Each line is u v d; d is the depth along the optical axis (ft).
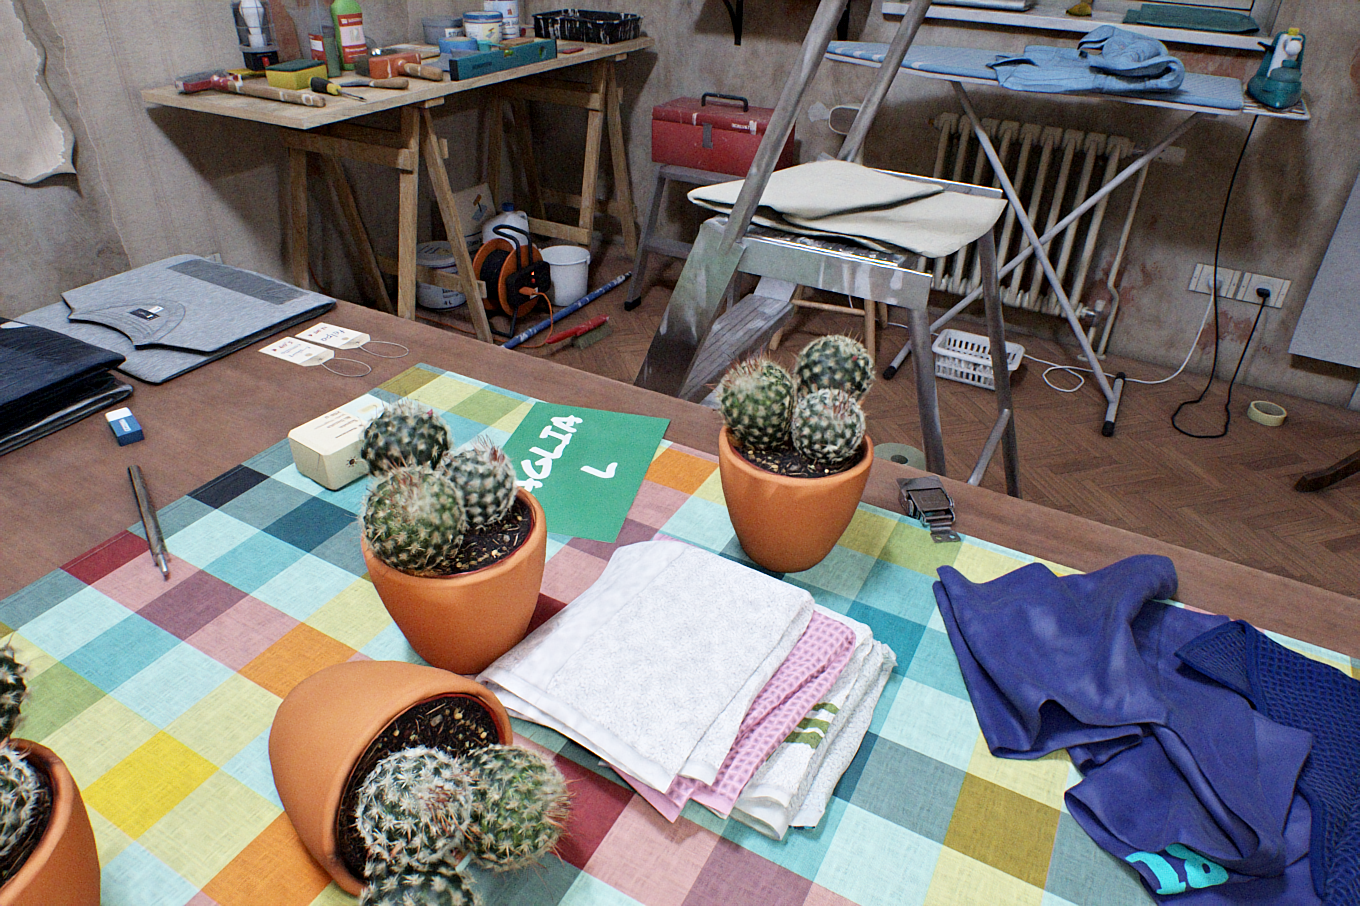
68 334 3.383
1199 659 2.000
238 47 7.526
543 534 1.881
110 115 6.749
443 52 8.129
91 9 6.404
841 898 1.571
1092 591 2.261
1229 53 7.449
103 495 2.545
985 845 1.665
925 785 1.778
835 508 2.117
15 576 2.237
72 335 3.376
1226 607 2.254
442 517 1.699
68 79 6.406
